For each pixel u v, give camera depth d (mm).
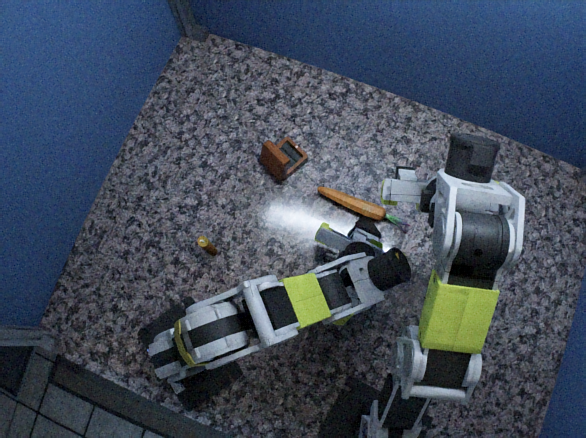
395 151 930
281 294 558
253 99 959
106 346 835
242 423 803
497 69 753
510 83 772
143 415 1488
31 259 755
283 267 873
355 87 966
